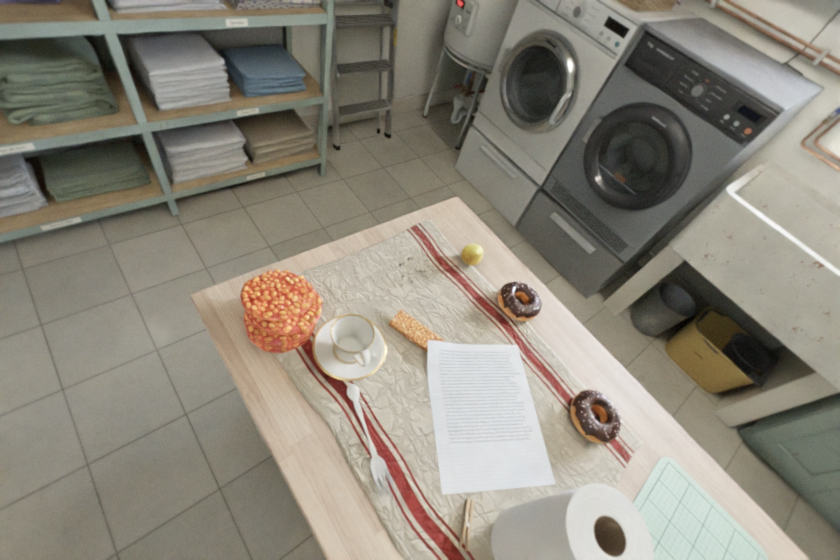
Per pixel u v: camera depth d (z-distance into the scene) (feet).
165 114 5.150
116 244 5.714
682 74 4.869
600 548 1.452
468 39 7.429
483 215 8.046
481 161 7.982
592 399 2.540
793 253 4.814
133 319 5.151
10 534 3.719
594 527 1.647
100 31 4.066
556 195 6.971
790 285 4.964
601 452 2.496
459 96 8.611
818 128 5.491
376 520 1.991
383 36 7.451
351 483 2.061
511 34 6.440
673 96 5.052
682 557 2.234
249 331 2.277
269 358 2.340
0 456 4.031
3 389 4.369
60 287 5.166
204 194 6.635
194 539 4.017
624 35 5.188
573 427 2.551
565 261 7.323
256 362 2.308
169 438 4.476
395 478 2.122
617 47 5.308
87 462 4.172
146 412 4.571
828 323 4.819
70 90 4.520
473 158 8.122
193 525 4.080
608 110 5.724
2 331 4.702
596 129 5.821
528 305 2.884
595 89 5.751
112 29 4.112
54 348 4.729
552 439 2.468
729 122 4.695
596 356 2.937
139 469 4.244
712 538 2.339
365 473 2.100
